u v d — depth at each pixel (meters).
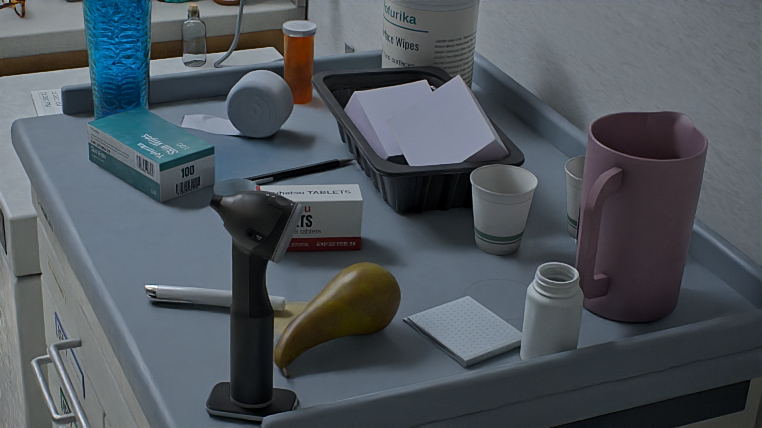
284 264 1.337
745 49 1.350
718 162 1.416
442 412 1.125
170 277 1.305
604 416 1.224
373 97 1.520
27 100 2.135
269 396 1.117
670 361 1.209
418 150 1.439
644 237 1.226
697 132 1.254
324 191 1.354
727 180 1.407
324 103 1.685
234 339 1.092
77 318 1.468
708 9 1.394
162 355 1.189
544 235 1.415
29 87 2.179
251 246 1.040
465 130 1.423
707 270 1.367
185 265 1.326
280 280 1.310
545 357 1.157
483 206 1.349
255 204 1.035
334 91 1.580
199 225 1.398
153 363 1.178
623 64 1.547
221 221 1.407
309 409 1.076
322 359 1.196
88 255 1.335
